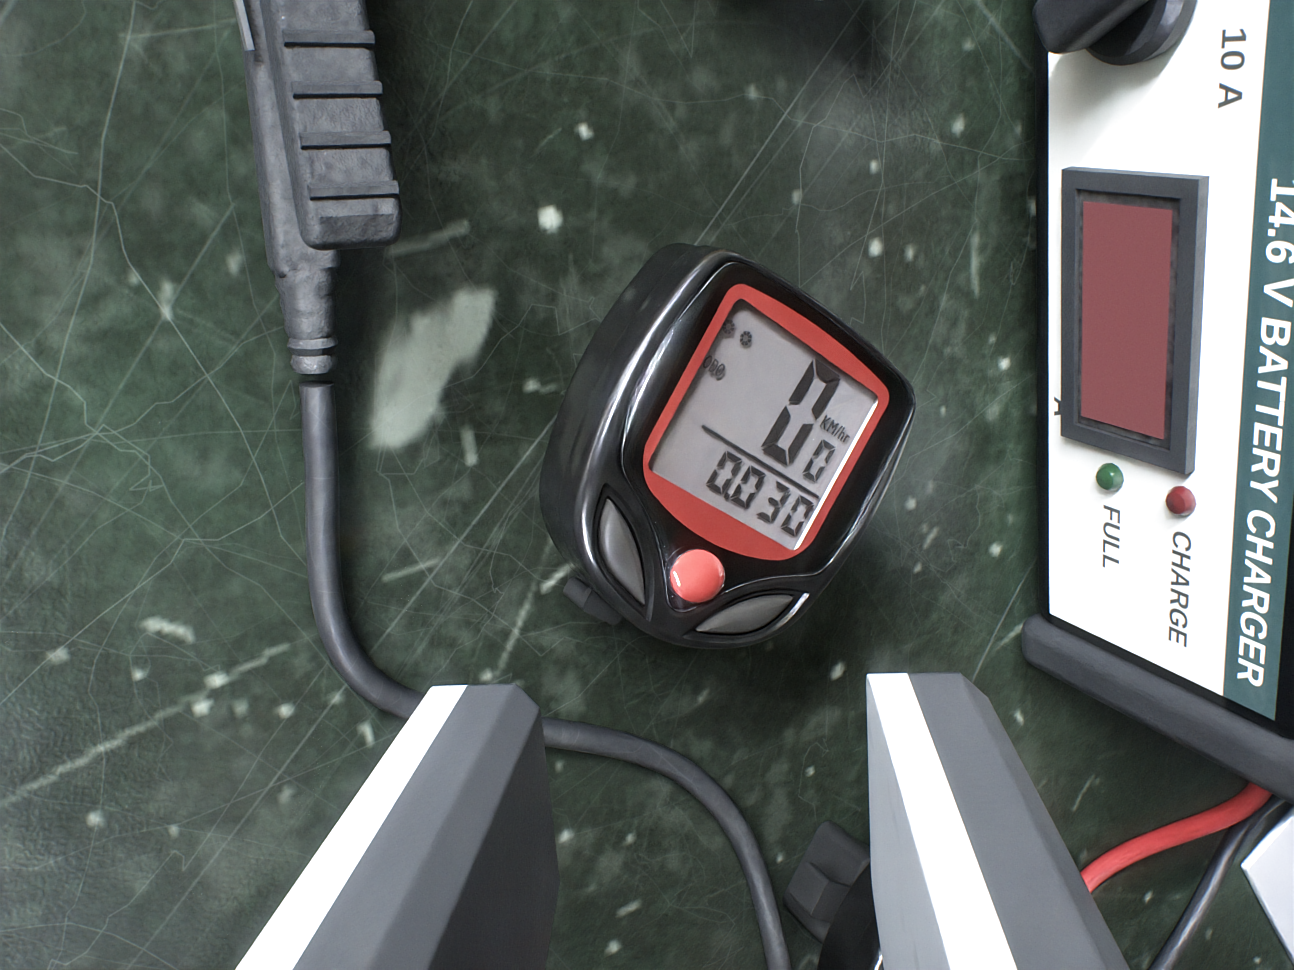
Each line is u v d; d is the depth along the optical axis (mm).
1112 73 187
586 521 156
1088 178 194
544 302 180
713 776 225
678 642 170
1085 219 198
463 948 69
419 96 162
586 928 220
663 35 177
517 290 177
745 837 226
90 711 164
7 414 149
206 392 159
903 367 219
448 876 69
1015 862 64
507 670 195
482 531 186
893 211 207
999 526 244
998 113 212
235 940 185
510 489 186
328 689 181
